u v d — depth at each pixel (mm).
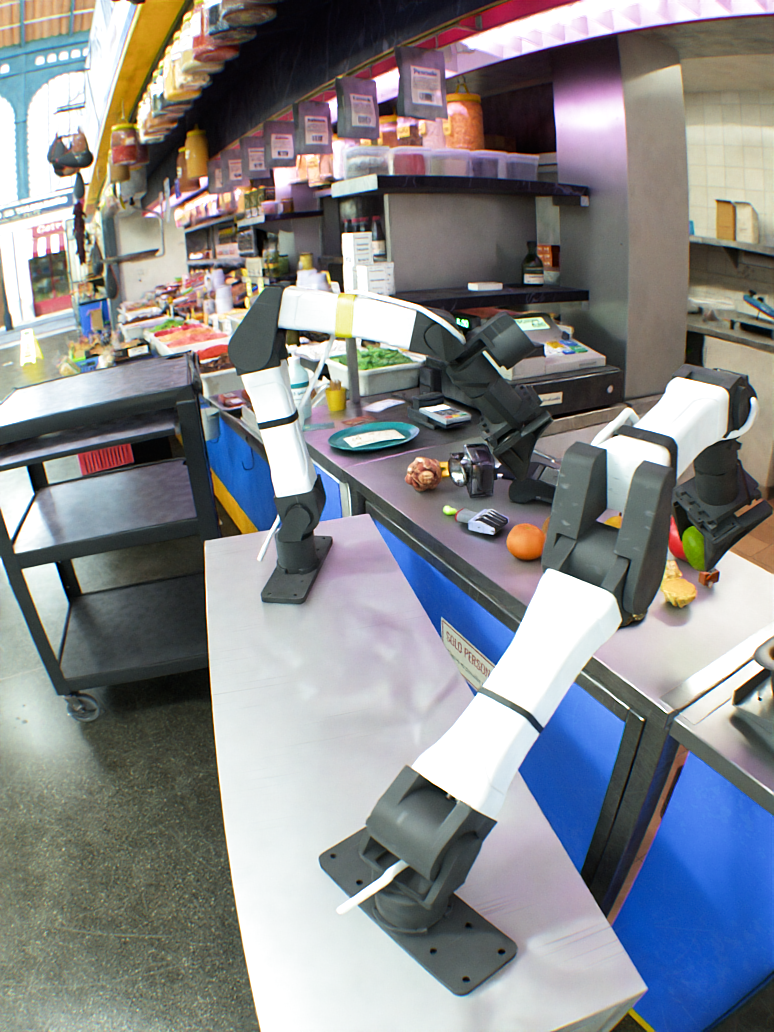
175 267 8302
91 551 1661
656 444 493
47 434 1626
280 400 875
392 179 1374
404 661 814
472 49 1314
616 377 1697
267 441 906
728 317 3504
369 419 1702
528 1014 382
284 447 909
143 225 7788
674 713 691
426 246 1753
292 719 723
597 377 1661
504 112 2262
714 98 2878
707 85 2747
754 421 651
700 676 726
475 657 1143
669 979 813
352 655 829
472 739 450
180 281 6766
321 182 2798
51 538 1678
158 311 4778
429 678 781
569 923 460
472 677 1174
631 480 462
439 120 1859
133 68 2053
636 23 924
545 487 1157
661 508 459
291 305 803
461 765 441
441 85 1301
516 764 463
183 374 1713
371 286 1602
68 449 1480
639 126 1445
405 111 1283
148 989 1068
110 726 1896
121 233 7679
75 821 1521
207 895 1342
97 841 1465
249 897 500
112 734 1862
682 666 749
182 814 1583
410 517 1165
